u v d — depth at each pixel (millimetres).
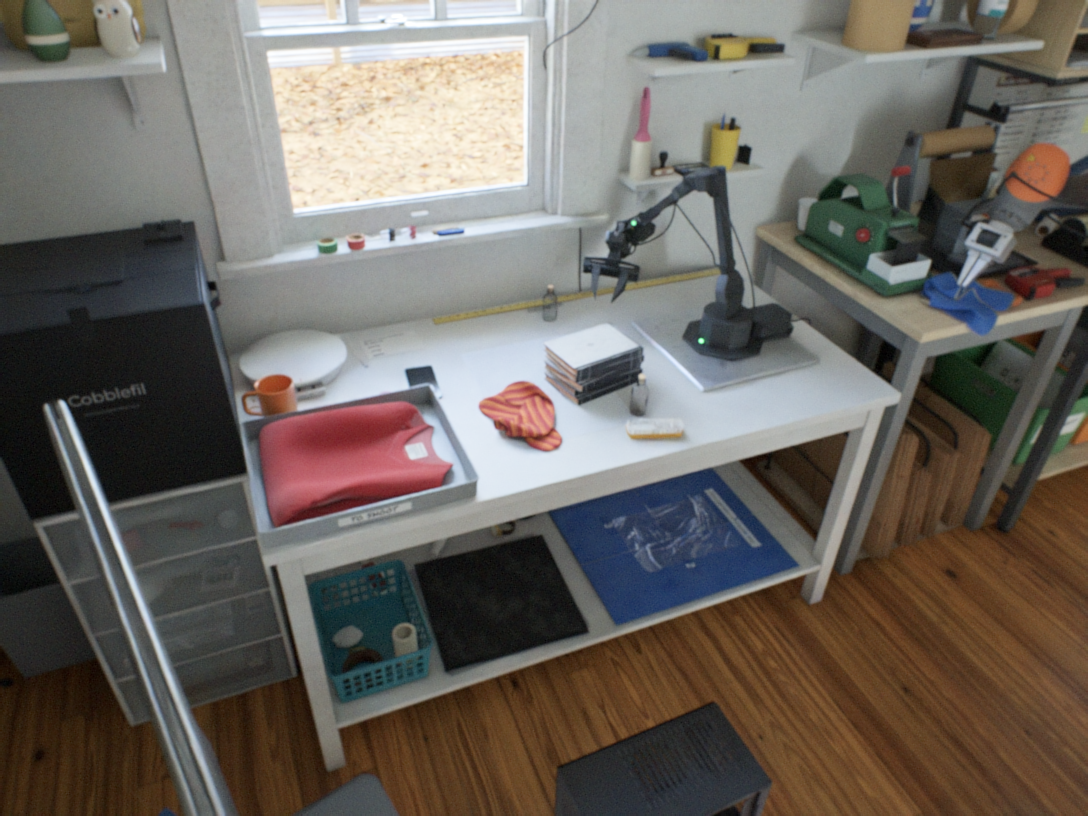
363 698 1894
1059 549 2584
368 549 1583
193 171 1785
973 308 1984
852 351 3001
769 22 2127
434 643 2027
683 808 1546
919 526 2475
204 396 1600
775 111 2287
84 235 1733
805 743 2007
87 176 1710
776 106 2279
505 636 2033
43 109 1615
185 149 1755
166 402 1576
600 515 2411
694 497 2486
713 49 2000
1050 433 2401
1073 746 2016
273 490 1562
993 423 2674
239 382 1922
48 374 1458
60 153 1668
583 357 1852
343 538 1510
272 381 1787
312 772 1919
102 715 2031
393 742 1987
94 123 1662
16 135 1621
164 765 1926
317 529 1490
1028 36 2212
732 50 1990
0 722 2009
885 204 2170
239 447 1695
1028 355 2773
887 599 2397
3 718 2018
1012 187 1958
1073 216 2587
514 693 2108
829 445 2526
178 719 612
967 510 2635
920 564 2518
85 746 1961
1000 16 2067
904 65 2372
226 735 1993
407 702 1892
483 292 2245
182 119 1720
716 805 1553
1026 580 2471
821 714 2075
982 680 2170
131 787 1880
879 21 1939
